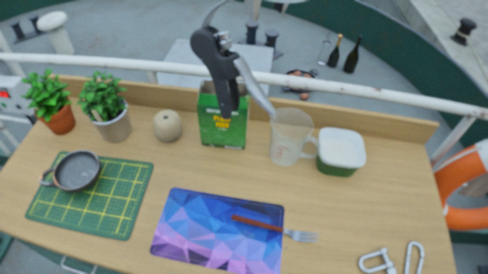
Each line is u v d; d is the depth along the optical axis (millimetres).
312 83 738
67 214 624
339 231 603
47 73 687
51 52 2648
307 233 591
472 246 1329
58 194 659
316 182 689
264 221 622
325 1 2712
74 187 656
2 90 909
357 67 2429
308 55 2538
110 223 613
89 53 2599
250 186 683
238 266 556
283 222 620
